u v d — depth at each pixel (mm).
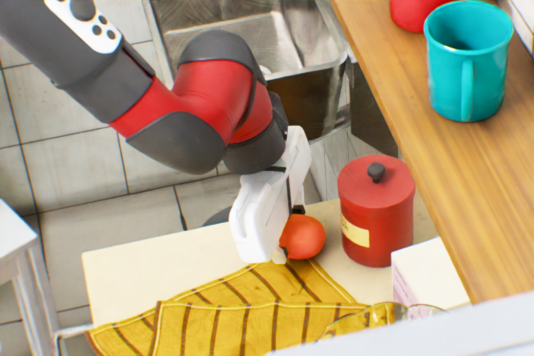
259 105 1625
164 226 2927
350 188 1717
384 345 428
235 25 2272
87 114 2841
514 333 429
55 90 2782
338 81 1976
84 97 1457
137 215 2957
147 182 3001
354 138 2455
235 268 1777
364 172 1738
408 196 1702
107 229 2929
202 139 1500
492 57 1282
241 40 1612
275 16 2285
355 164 1750
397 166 1744
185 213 2954
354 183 1723
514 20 1450
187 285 1759
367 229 1720
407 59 1416
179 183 3025
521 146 1305
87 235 2918
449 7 1330
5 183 2902
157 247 1813
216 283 1757
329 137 2707
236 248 1805
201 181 3028
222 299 1736
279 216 1711
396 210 1699
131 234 2914
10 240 1927
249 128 1628
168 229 2920
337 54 1976
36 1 1402
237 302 1731
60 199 2969
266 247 1672
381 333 432
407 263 1653
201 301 1735
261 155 1655
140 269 1784
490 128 1327
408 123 1339
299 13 2170
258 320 1704
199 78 1552
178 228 2920
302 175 1782
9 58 2705
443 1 1420
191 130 1490
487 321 433
